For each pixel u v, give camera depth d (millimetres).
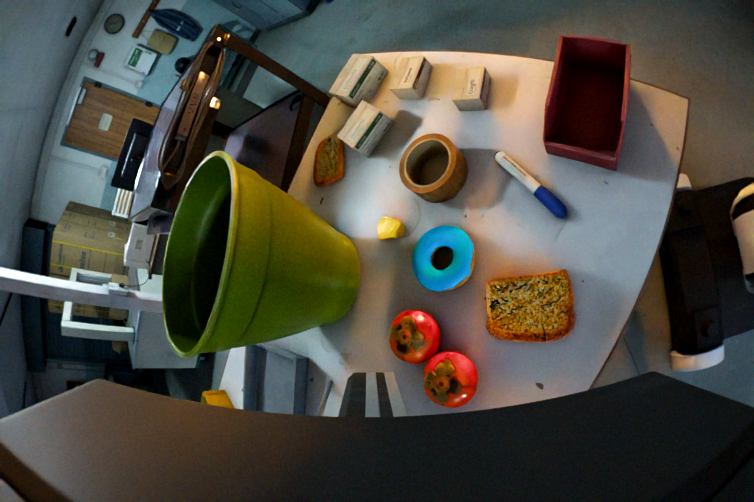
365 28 1932
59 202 2566
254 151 1119
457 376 354
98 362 3567
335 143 637
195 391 2702
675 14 617
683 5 572
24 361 2280
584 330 309
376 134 555
